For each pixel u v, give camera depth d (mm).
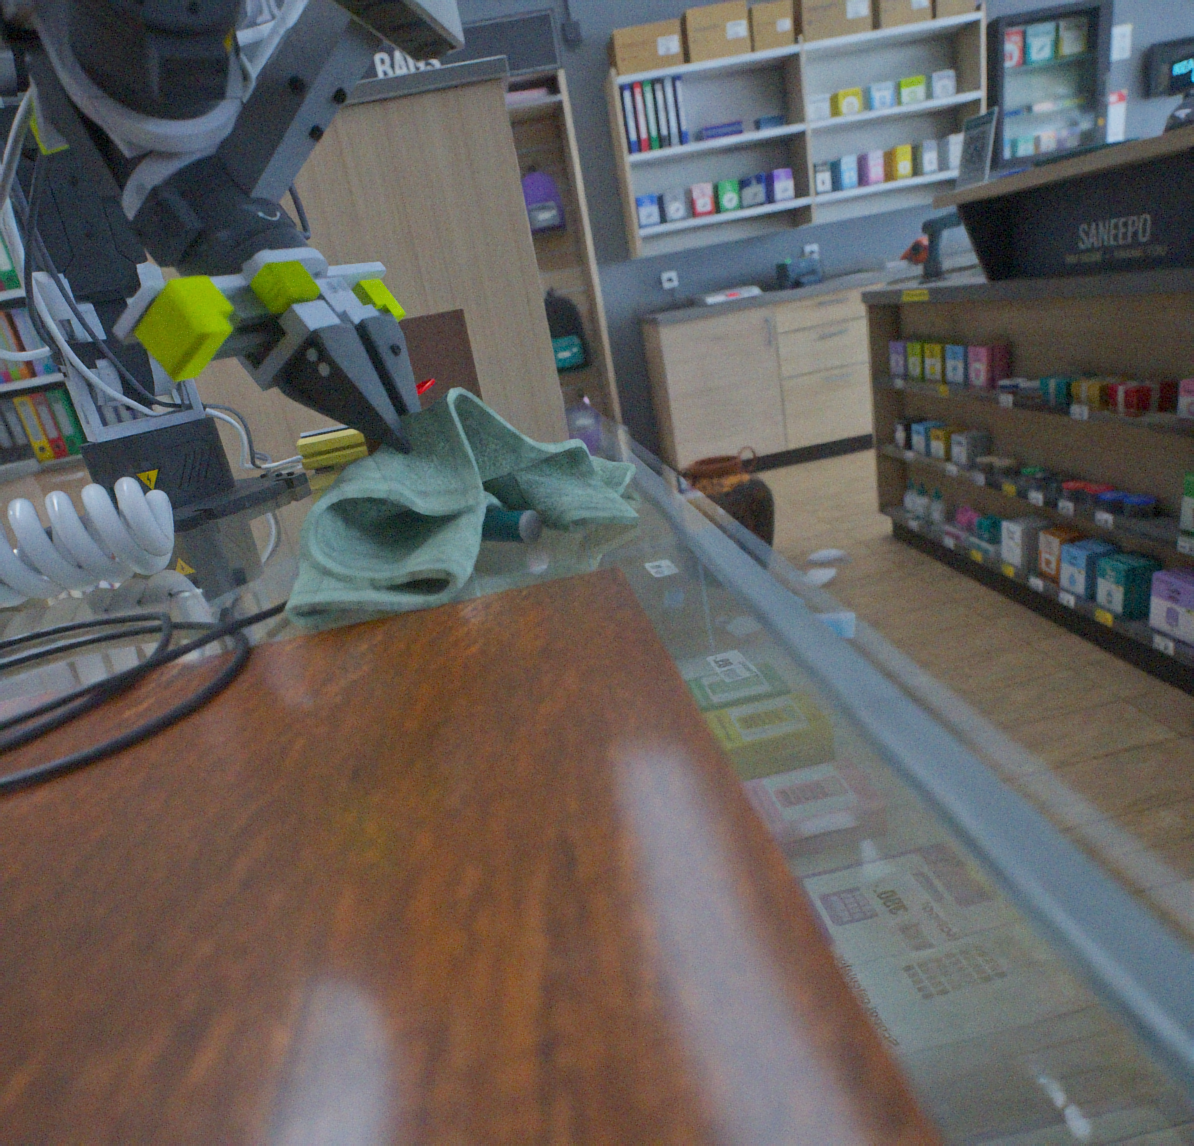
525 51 3618
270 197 345
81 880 174
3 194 358
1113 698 1791
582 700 209
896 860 1450
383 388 354
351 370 337
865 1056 103
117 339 551
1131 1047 1052
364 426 351
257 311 321
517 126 3985
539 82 3823
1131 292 1601
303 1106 111
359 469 338
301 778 198
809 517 3440
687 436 4162
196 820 188
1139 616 1866
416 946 136
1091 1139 959
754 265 4393
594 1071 108
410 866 157
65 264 523
